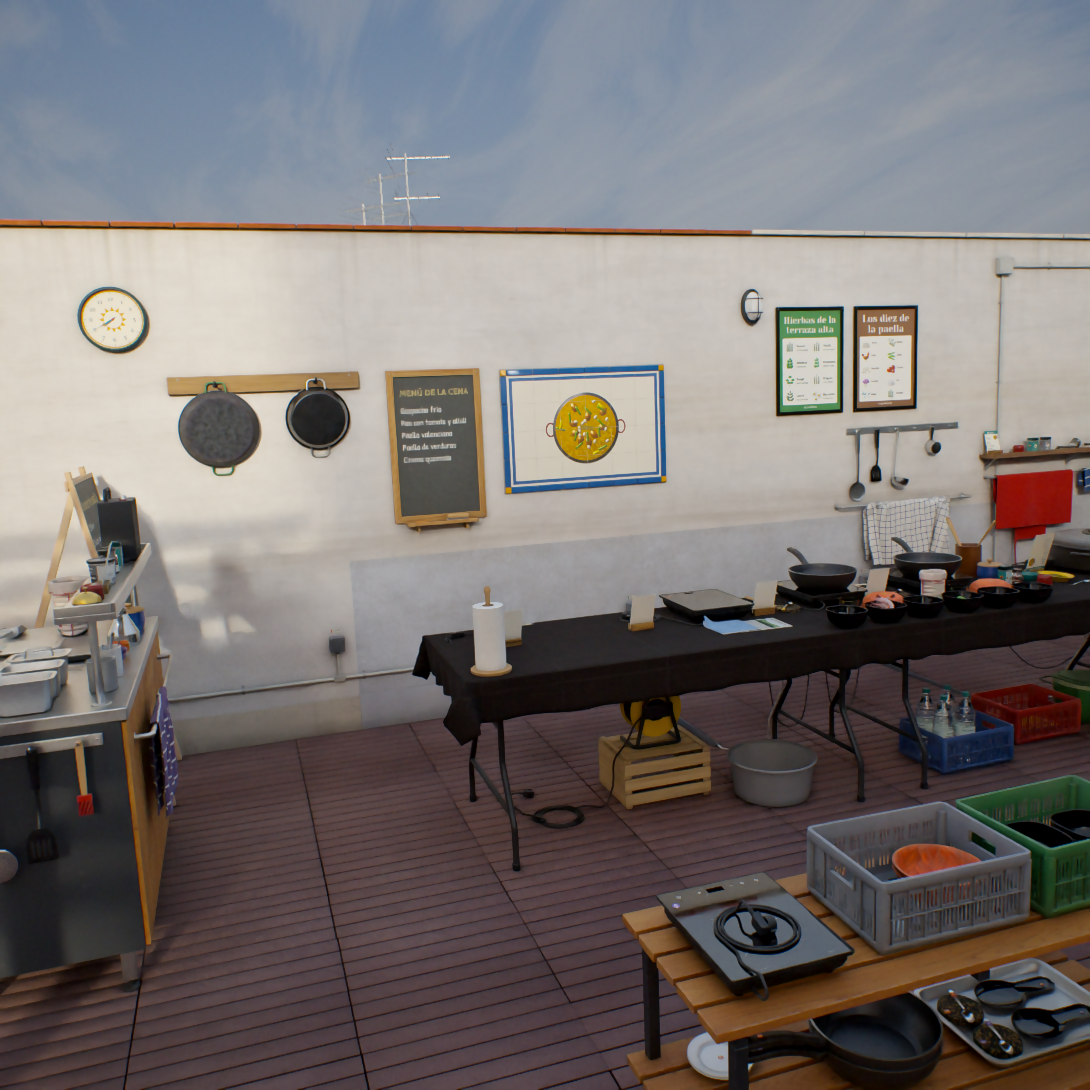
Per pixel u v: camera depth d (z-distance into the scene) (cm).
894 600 409.4
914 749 448.9
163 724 307.8
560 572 538.4
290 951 306.3
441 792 426.0
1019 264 609.9
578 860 358.2
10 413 442.4
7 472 445.1
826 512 588.4
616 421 536.0
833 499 588.8
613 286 526.4
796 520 582.4
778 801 394.8
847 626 383.6
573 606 543.5
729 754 414.2
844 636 380.2
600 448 535.1
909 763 435.8
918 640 391.9
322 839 384.7
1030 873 214.5
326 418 480.7
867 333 580.4
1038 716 485.3
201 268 459.9
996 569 459.7
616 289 527.2
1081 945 291.2
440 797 420.6
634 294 530.9
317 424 479.9
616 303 528.2
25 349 440.9
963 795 399.8
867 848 236.3
